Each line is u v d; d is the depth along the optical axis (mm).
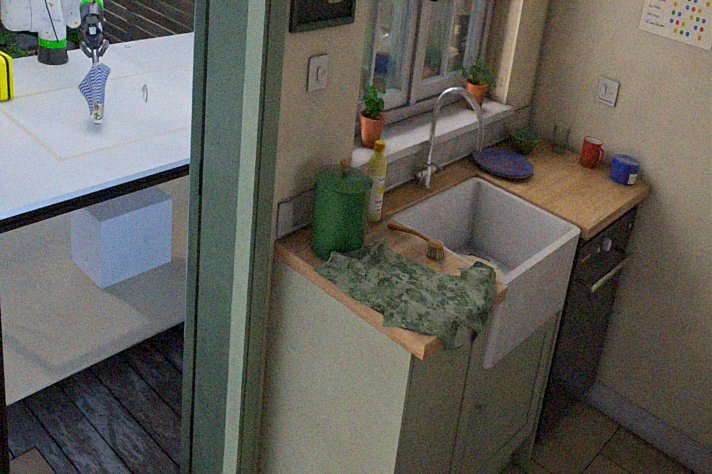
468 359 2429
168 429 3145
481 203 3084
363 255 2401
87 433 3071
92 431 3083
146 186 2919
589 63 3344
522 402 2971
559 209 2912
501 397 2780
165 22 6276
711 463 3266
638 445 3433
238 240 2394
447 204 2945
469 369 2438
